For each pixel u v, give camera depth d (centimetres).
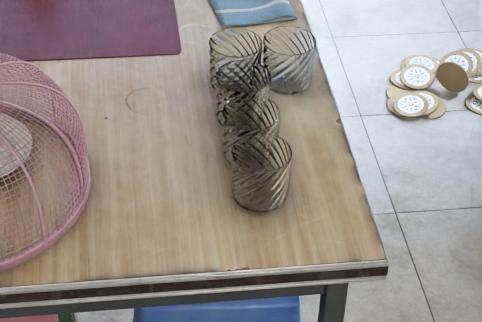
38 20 185.6
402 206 264.8
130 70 175.0
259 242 144.4
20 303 138.4
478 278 246.2
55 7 189.1
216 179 154.3
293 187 153.5
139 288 139.4
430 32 328.0
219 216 148.2
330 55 316.2
